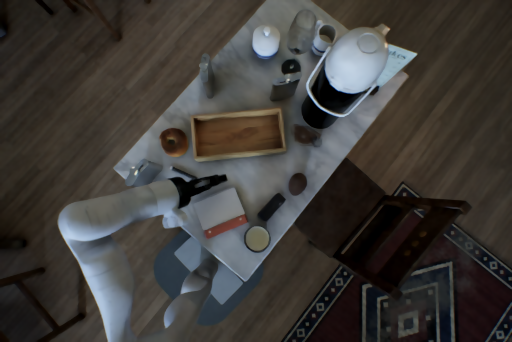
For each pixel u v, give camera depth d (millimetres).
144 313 1451
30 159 1532
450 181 1577
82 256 423
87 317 1442
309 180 829
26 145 1541
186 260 1189
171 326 519
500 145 1610
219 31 1651
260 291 1479
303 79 867
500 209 1565
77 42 1620
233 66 866
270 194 821
